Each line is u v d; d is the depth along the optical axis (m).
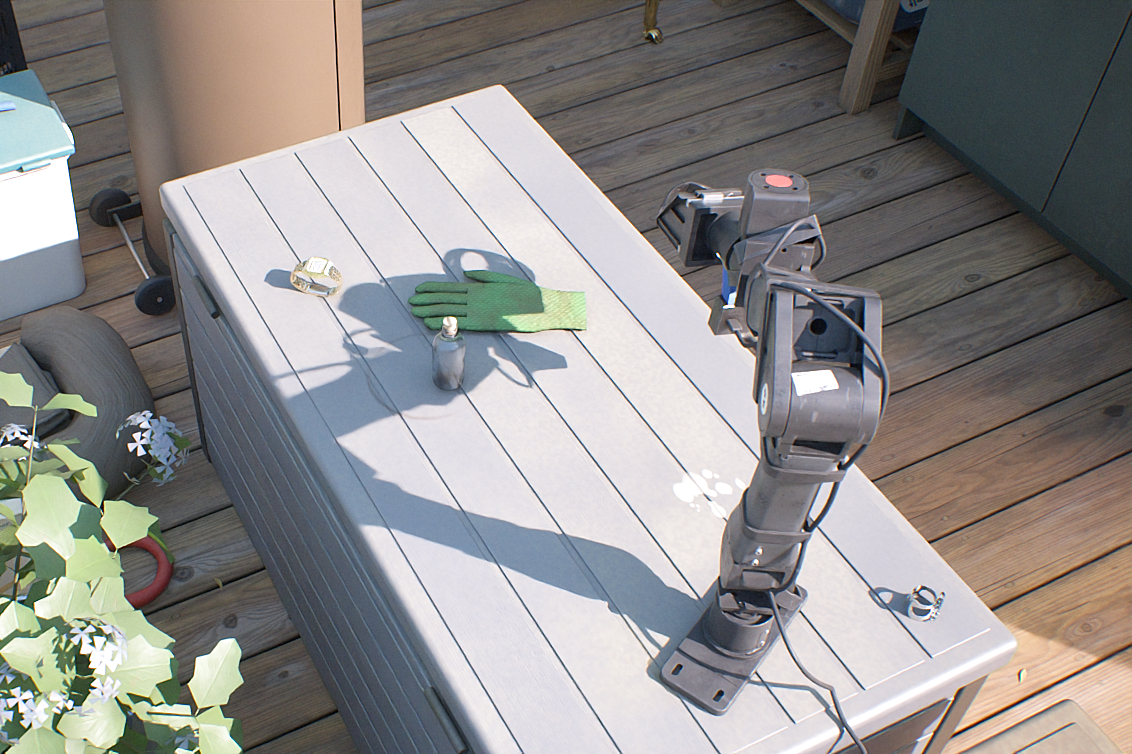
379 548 1.483
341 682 1.871
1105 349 2.489
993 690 2.013
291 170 1.930
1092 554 2.177
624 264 1.788
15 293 2.530
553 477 1.545
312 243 1.823
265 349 1.692
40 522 1.487
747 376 1.649
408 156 1.950
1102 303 2.570
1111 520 2.223
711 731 1.326
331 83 2.304
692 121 2.973
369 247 1.816
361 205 1.876
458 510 1.517
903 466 2.311
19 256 2.470
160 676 1.421
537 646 1.393
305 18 2.172
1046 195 2.560
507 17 3.264
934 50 2.699
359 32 2.342
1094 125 2.407
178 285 2.014
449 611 1.423
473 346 1.688
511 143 1.968
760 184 1.342
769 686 1.359
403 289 1.760
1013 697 2.004
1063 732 1.322
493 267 1.787
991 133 2.634
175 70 2.208
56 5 3.320
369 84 3.081
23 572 1.703
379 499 1.526
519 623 1.413
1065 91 2.440
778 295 1.101
